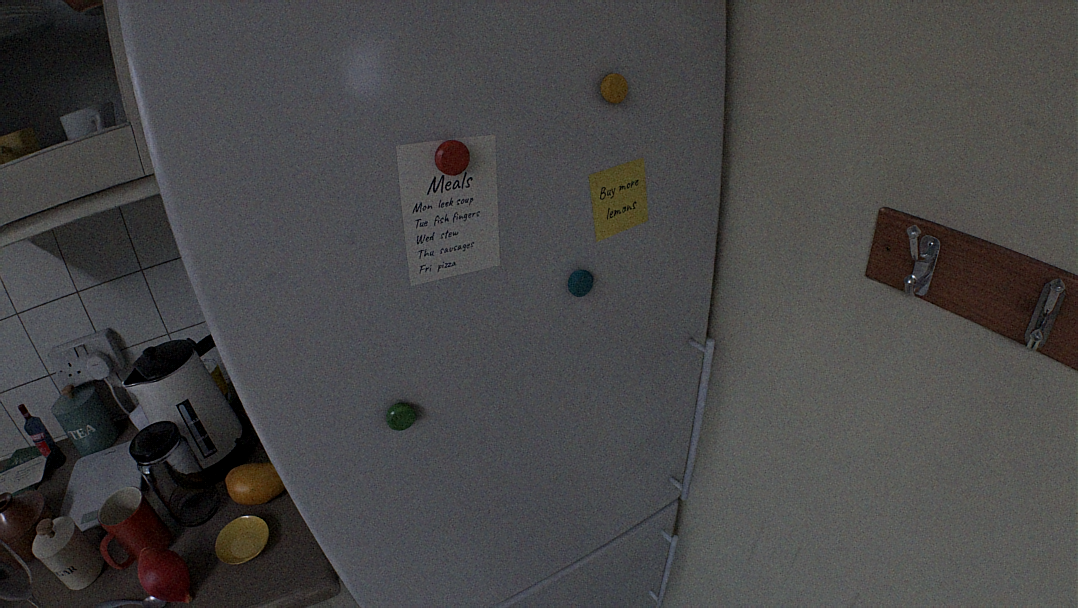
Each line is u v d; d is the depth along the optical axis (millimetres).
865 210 466
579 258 519
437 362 476
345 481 470
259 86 302
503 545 650
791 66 486
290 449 423
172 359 653
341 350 417
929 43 343
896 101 395
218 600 513
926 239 396
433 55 360
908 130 394
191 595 508
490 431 549
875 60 398
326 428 436
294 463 431
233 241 334
